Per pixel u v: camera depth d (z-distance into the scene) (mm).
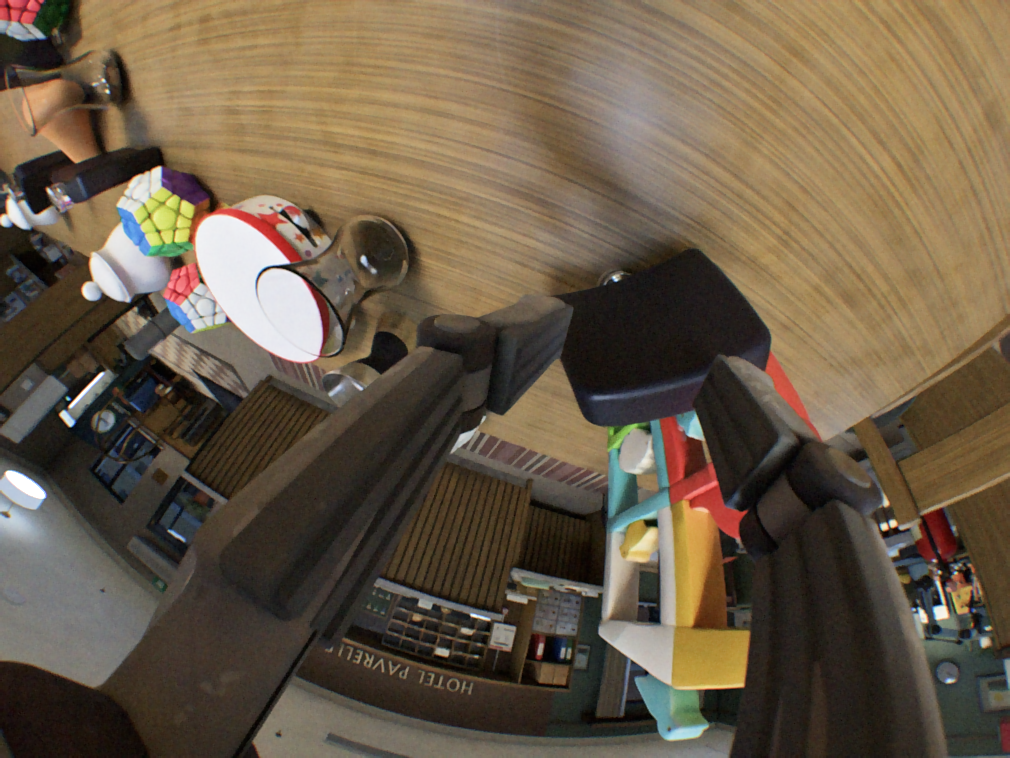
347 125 124
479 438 1925
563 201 136
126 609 1399
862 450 1001
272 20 76
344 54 93
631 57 76
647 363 94
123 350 3043
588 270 162
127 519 2338
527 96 101
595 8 65
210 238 154
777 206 97
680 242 131
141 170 129
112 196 181
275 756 959
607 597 138
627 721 2395
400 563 1619
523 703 2566
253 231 143
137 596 1715
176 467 3059
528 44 83
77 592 1026
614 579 143
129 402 2824
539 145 117
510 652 2975
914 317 88
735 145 87
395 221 168
